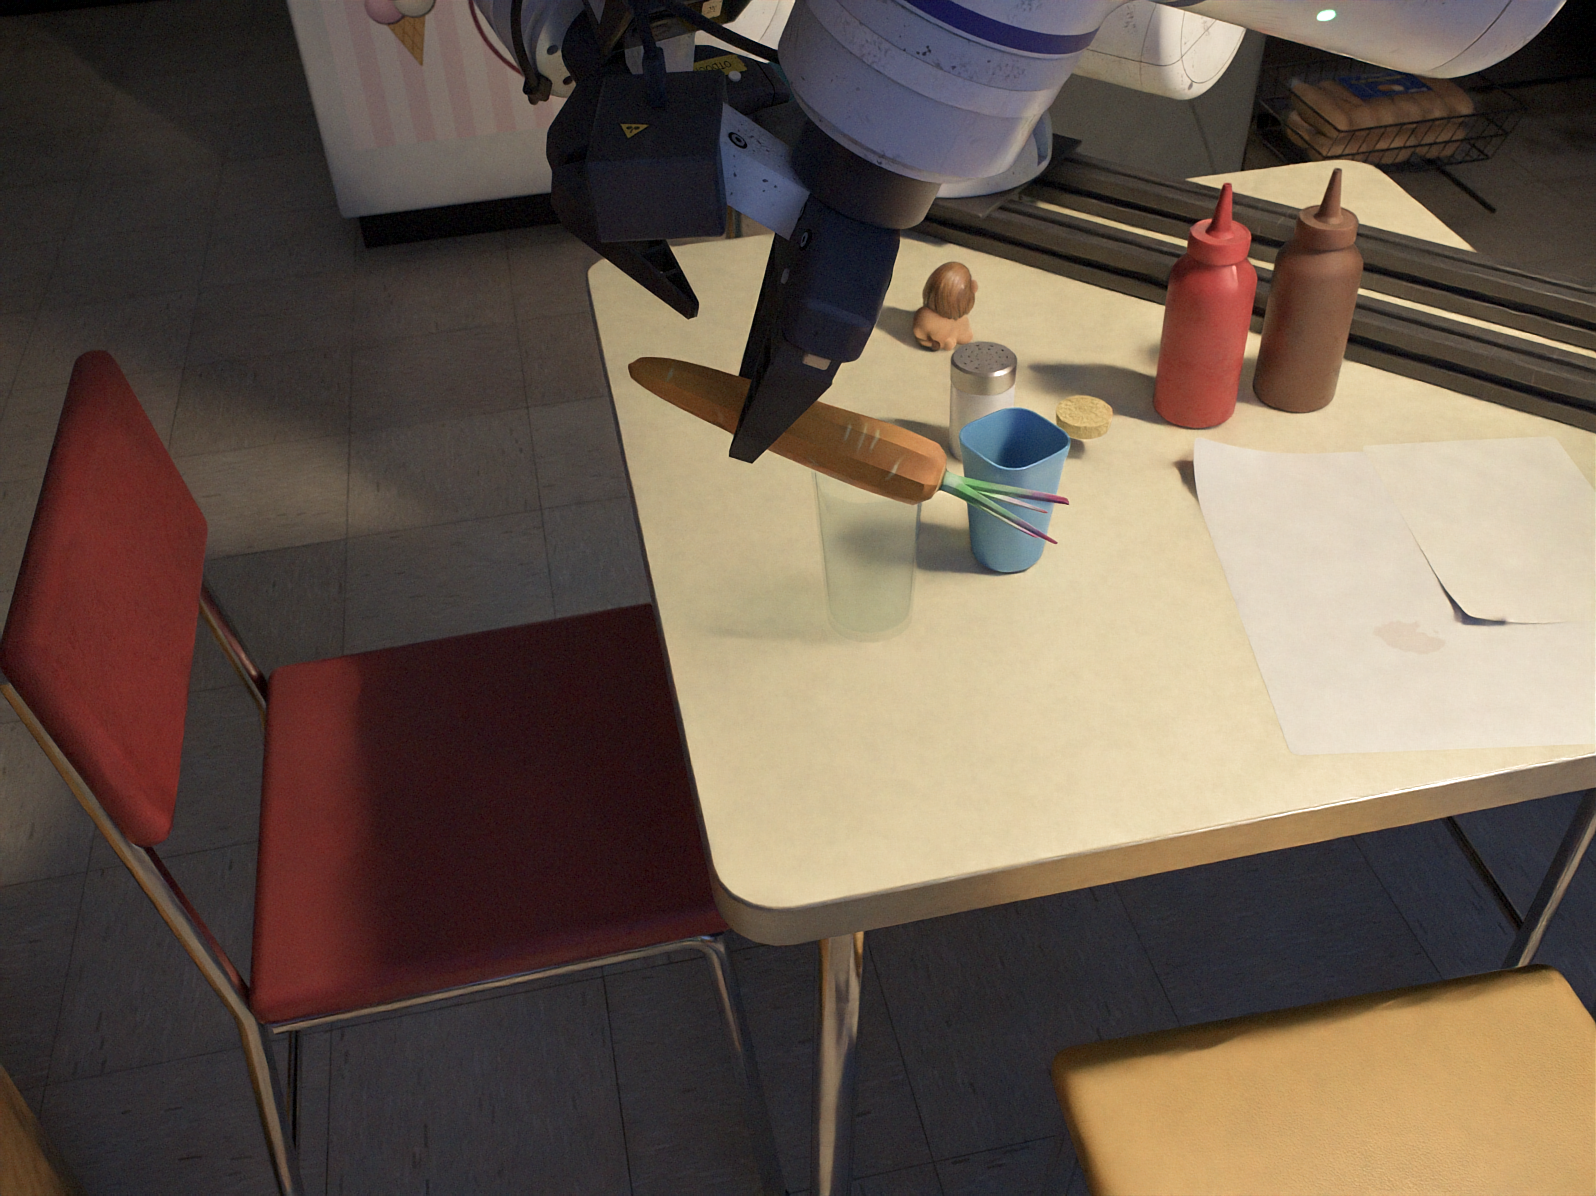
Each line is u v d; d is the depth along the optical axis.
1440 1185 0.986
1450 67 0.545
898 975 1.691
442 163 2.970
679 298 0.655
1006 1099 1.569
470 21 2.812
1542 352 1.179
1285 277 1.138
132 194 3.316
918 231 1.452
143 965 1.739
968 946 1.717
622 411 1.237
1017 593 1.045
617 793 1.275
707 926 1.190
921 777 0.918
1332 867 1.784
